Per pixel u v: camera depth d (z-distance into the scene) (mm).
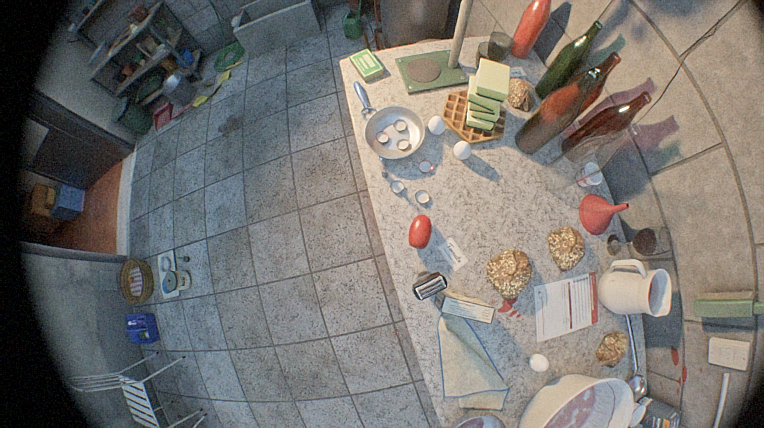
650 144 391
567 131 603
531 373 442
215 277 1202
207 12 1280
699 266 288
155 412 766
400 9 924
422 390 1090
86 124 804
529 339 465
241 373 1052
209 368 1033
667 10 217
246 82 1579
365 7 1733
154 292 1127
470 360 444
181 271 1132
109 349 670
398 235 521
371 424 1020
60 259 480
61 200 880
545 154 581
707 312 224
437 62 633
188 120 1491
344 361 1123
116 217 1246
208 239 1260
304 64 1612
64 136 652
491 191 551
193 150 1419
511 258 485
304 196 1352
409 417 1041
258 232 1288
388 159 565
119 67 1071
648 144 397
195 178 1363
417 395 1083
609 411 342
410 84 608
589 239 526
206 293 1170
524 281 464
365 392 1080
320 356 1124
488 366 438
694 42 195
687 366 274
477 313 401
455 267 506
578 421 390
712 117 218
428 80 611
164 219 1275
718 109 198
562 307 482
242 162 1401
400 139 564
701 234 284
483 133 571
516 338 466
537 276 503
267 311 1173
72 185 1037
